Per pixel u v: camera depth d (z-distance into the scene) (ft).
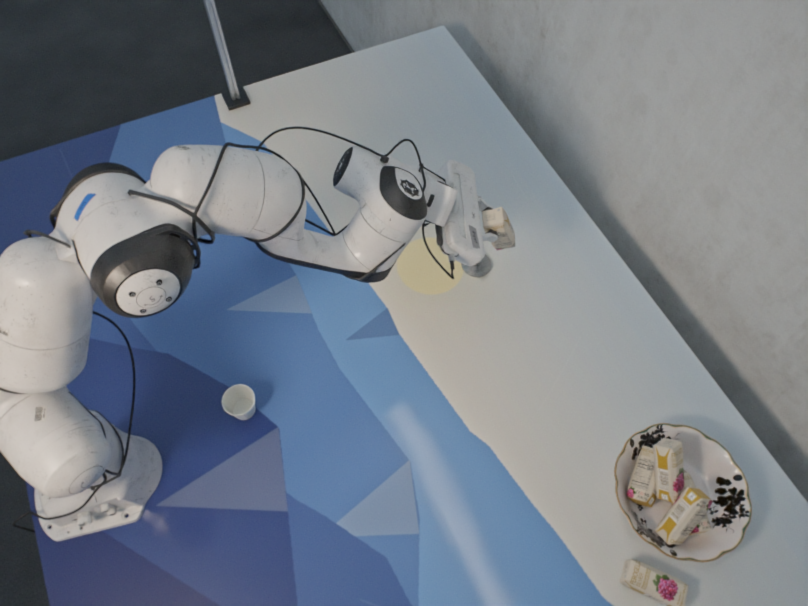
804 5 3.105
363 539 3.660
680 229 4.565
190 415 3.994
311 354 4.218
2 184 4.845
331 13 10.151
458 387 4.130
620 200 5.084
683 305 4.871
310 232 3.073
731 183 3.965
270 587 3.525
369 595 3.518
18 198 4.784
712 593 3.565
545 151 5.838
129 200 2.332
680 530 3.497
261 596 3.502
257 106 5.307
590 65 4.771
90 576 3.530
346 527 3.690
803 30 3.159
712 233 4.287
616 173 4.995
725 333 4.557
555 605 3.516
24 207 4.745
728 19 3.527
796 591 3.581
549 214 4.833
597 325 4.377
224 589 3.514
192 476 3.810
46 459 2.604
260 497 3.761
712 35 3.665
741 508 3.629
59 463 2.604
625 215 5.101
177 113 5.247
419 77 5.523
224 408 3.821
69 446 2.641
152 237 2.222
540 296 4.479
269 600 3.493
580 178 5.485
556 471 3.879
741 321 4.360
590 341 4.316
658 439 3.866
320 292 4.451
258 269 4.530
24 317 2.278
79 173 2.460
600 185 5.255
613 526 3.729
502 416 4.041
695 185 4.257
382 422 4.003
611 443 3.973
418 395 4.096
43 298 2.259
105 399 4.032
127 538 3.631
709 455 3.816
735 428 4.040
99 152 5.022
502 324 4.363
